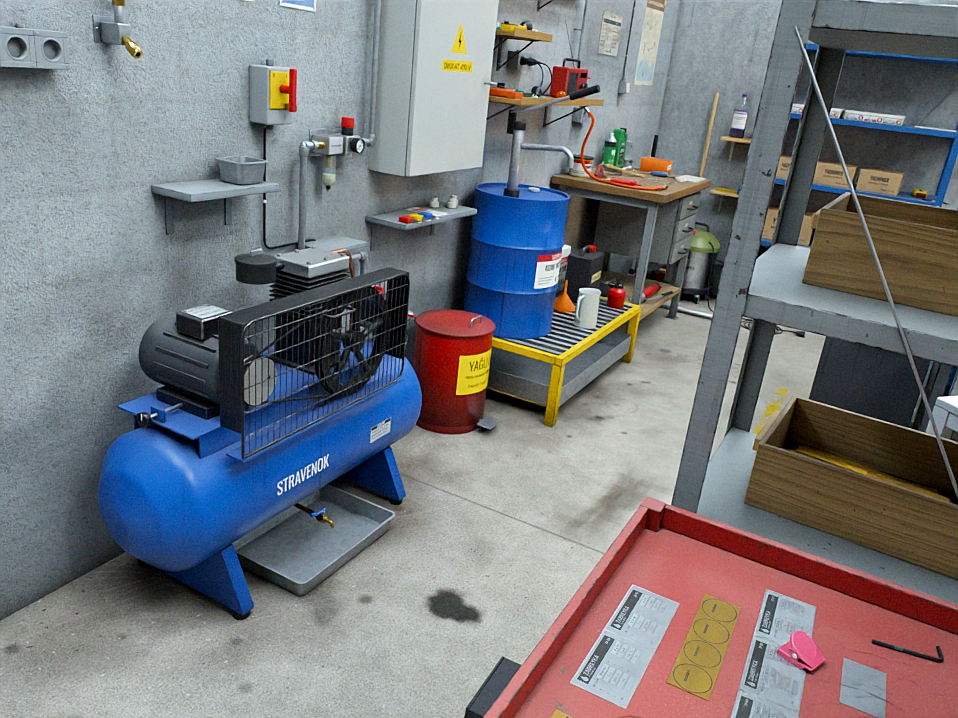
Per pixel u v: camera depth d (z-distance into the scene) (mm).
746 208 919
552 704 700
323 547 2269
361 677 1819
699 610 844
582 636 788
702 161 5249
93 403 1940
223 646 1866
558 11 3606
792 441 1324
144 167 1892
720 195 5311
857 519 1070
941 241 934
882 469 1258
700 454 1029
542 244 3123
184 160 1989
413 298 3145
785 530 1094
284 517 2382
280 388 1837
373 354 2241
